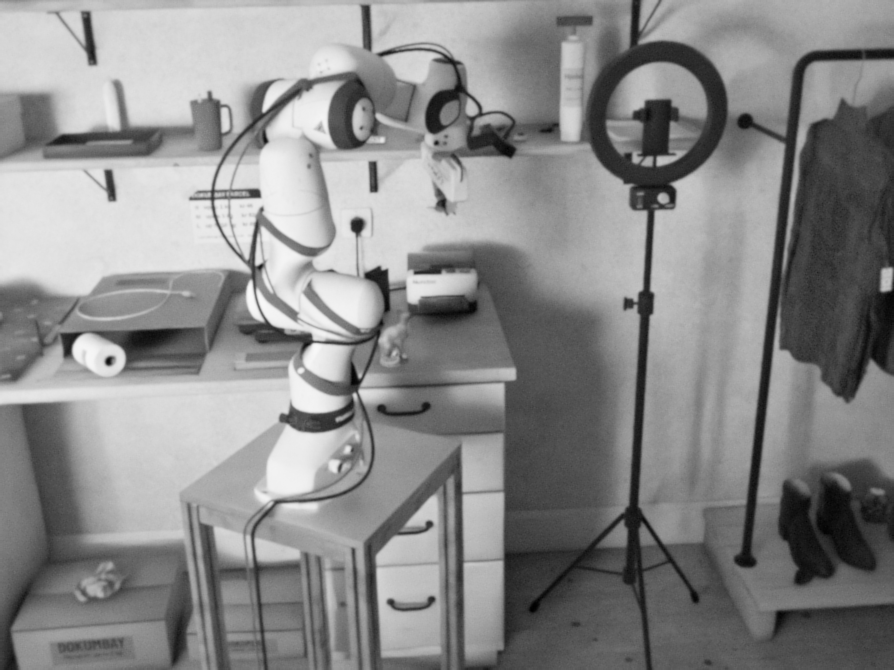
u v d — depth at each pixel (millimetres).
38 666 2564
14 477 2691
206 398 2824
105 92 2455
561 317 2812
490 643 2505
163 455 2880
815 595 2637
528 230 2712
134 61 2478
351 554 1673
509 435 2938
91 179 2576
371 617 1720
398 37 2502
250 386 2169
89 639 2551
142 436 2853
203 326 2466
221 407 2838
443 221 2685
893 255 2200
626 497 3045
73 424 2824
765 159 2687
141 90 2504
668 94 2604
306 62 2508
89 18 2427
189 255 2669
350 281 1712
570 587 2900
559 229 2717
